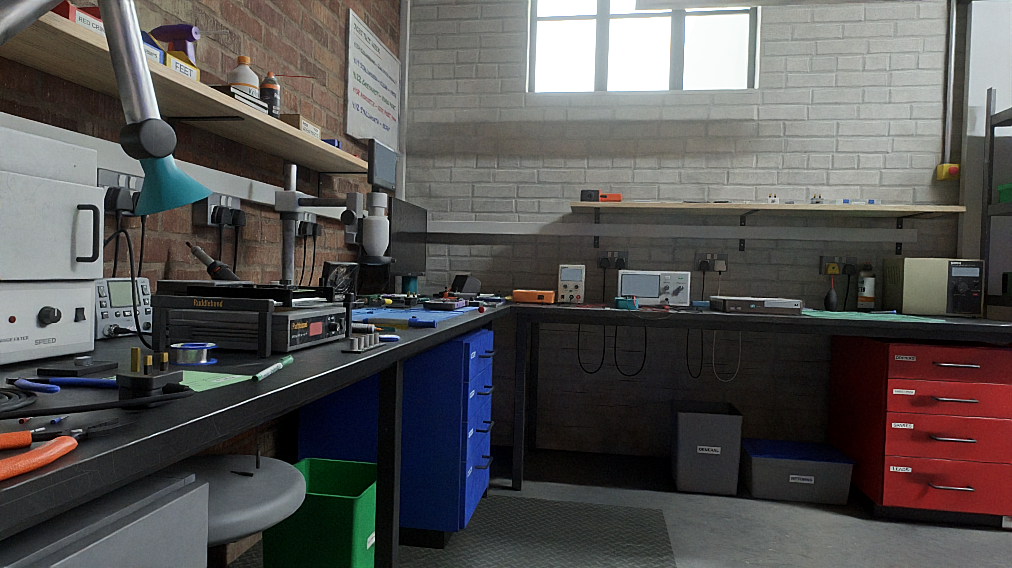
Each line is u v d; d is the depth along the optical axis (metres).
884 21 2.882
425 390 1.987
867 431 2.440
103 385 0.668
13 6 0.829
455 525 1.976
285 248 1.794
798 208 2.668
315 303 1.764
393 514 1.299
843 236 2.882
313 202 1.783
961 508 2.262
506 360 3.180
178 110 1.454
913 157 2.869
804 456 2.519
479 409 2.169
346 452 2.032
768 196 2.970
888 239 2.852
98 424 0.496
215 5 1.698
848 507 2.463
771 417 2.979
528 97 3.146
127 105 0.969
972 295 2.569
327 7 2.380
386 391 1.297
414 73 3.239
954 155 2.840
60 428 0.506
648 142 3.055
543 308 2.446
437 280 3.232
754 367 2.989
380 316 1.715
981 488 2.251
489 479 2.667
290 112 2.126
